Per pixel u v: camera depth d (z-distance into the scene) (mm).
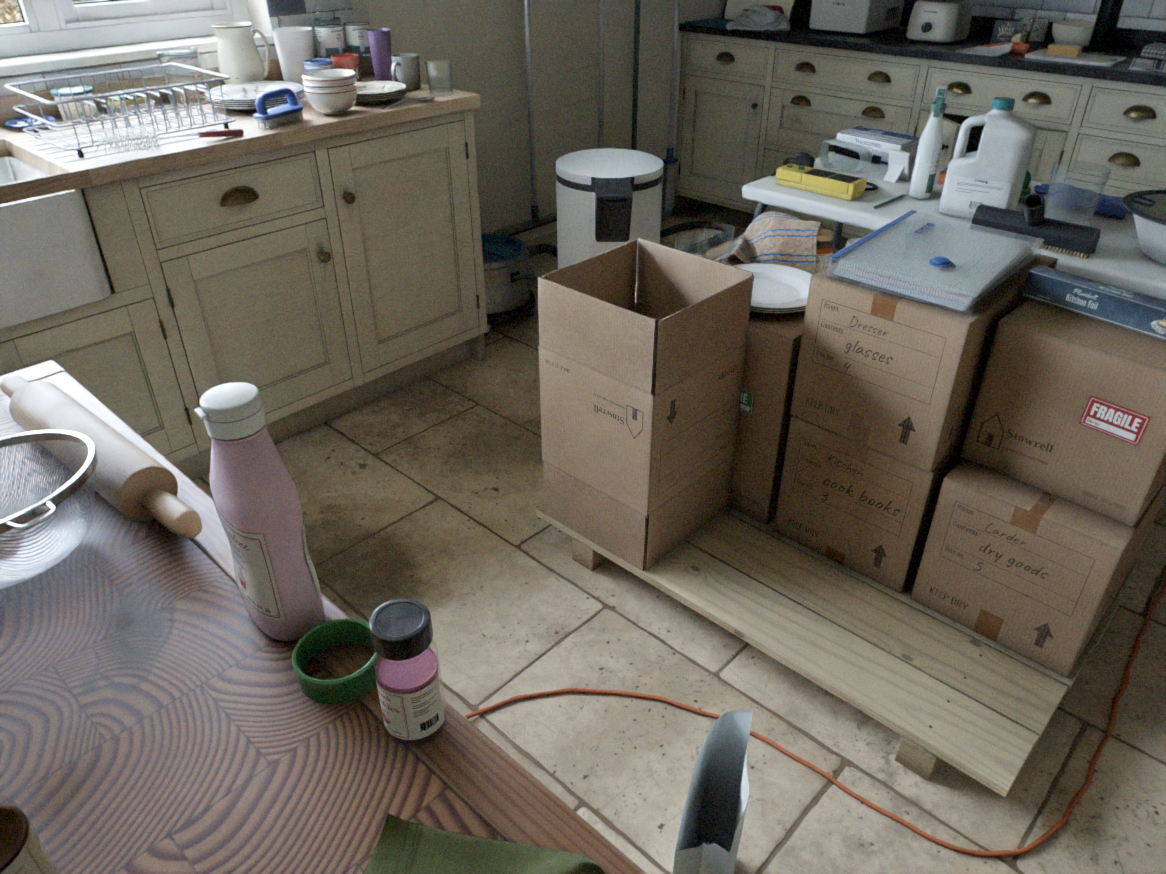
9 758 574
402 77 2518
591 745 1646
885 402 1700
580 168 2606
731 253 2091
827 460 1863
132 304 2024
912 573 1878
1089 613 1579
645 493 1817
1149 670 1802
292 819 537
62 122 2092
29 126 2112
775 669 1808
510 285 3127
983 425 1675
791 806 1533
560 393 1883
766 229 2120
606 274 1950
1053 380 1544
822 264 2080
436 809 543
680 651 1853
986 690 1642
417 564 2096
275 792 553
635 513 1868
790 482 1959
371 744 585
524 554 2128
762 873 1429
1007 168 1949
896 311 1607
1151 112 2858
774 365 1868
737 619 1806
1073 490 1595
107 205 1903
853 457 1811
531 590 2017
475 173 2648
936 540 1751
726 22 3953
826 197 2198
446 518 2252
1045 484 1630
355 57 2504
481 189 3447
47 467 871
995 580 1691
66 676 636
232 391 589
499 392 2828
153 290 2049
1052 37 3467
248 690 625
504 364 2998
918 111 3393
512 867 504
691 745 1645
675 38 3802
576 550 2079
